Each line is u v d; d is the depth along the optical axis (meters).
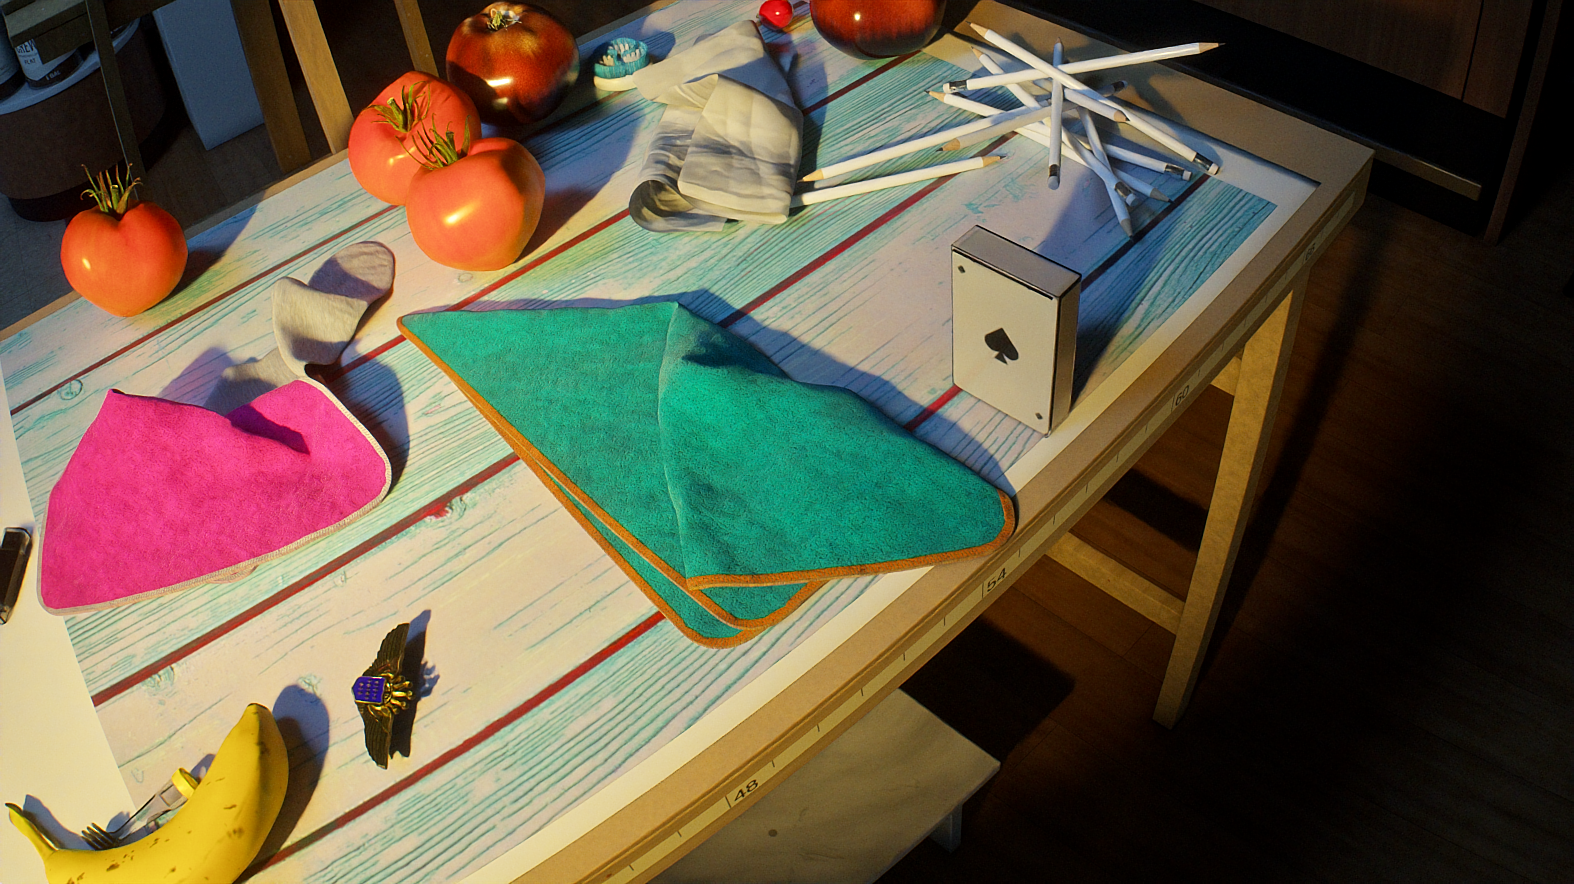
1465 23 1.717
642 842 0.343
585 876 0.324
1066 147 0.711
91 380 0.545
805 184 0.704
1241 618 1.274
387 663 0.393
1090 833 1.033
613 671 0.408
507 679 0.402
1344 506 1.409
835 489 0.478
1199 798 1.054
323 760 0.354
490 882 0.316
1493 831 0.916
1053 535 0.502
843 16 0.790
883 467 0.486
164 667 0.381
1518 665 1.115
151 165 2.334
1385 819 0.974
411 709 0.383
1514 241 1.856
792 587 0.442
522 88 0.737
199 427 0.482
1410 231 1.919
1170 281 0.604
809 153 0.734
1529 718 1.040
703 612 0.433
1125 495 1.481
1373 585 1.282
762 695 0.399
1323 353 1.680
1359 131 2.000
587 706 0.392
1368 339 1.693
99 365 0.557
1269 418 0.822
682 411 0.516
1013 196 0.682
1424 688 1.124
